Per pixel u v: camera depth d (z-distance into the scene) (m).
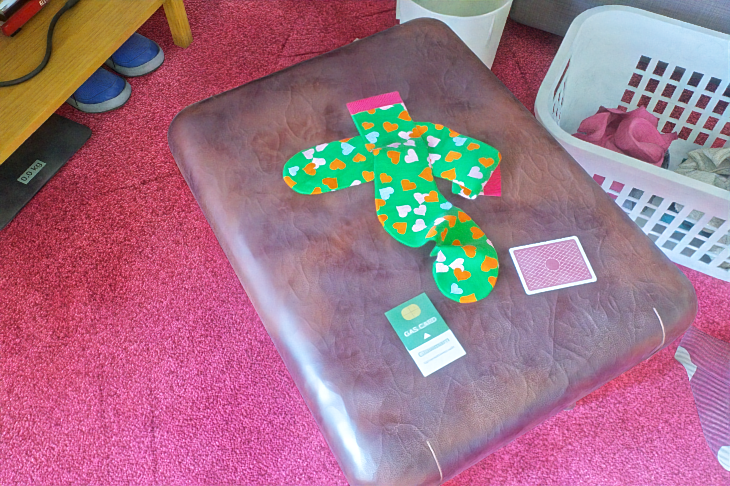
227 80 1.563
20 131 1.250
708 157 1.350
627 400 1.162
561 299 0.775
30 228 1.338
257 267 0.807
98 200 1.376
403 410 0.705
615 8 1.300
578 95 1.423
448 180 0.863
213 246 1.320
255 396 1.158
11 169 1.386
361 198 0.847
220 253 1.311
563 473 1.095
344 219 0.830
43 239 1.325
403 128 0.904
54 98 1.295
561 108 1.365
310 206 0.841
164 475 1.087
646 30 1.304
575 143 1.117
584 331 0.758
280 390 1.164
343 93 0.946
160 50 1.554
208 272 1.288
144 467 1.093
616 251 0.813
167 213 1.361
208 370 1.183
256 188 0.859
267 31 1.654
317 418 0.741
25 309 1.243
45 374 1.176
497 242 0.814
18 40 1.379
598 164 1.153
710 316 1.249
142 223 1.347
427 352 0.736
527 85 1.564
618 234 0.828
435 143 0.893
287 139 0.899
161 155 1.441
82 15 1.422
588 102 1.447
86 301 1.253
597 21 1.305
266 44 1.629
